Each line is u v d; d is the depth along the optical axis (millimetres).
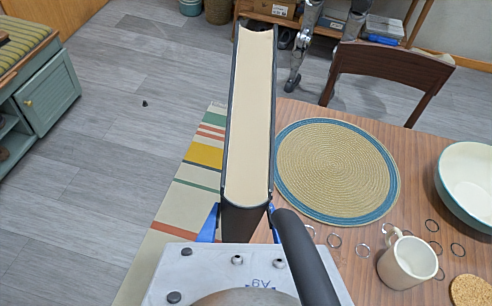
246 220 265
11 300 1255
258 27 2452
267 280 154
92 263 1364
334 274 159
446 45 2395
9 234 1408
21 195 1522
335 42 2520
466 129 2055
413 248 660
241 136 251
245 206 228
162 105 1953
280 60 2321
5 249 1368
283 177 799
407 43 2076
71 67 1759
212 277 155
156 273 157
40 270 1330
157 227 1481
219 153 1767
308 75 2246
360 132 914
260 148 248
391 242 727
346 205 766
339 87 2197
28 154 1662
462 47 2376
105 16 2463
